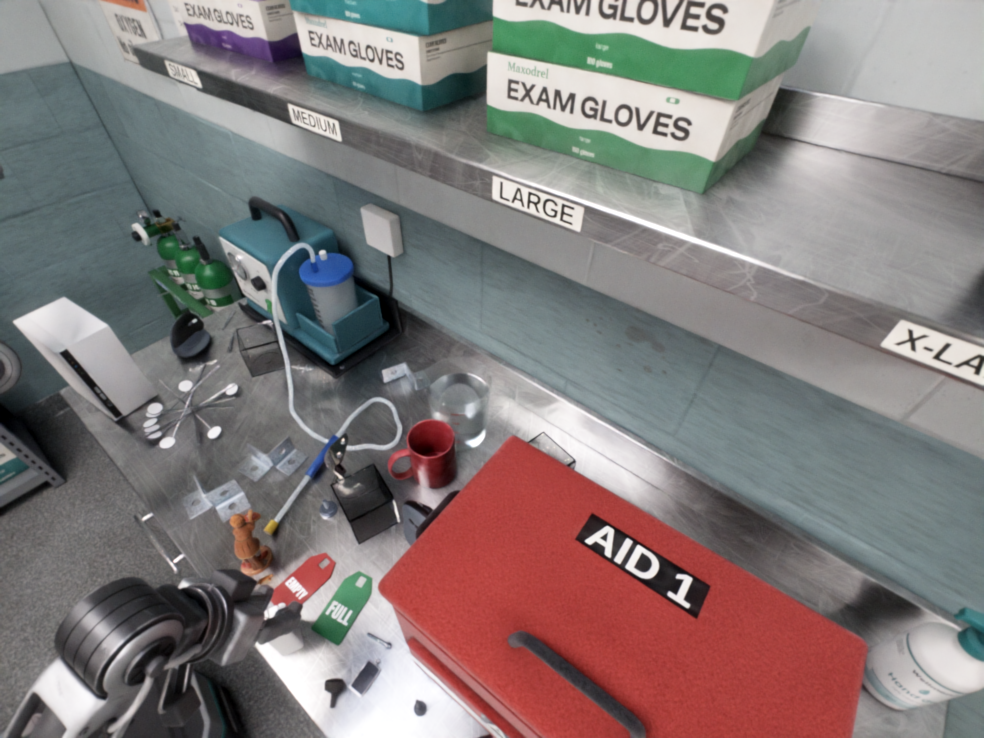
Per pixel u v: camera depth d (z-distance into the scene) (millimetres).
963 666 525
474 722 606
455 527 588
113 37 1288
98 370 875
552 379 889
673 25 318
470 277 879
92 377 873
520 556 562
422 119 488
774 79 373
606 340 748
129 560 1669
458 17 473
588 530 584
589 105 385
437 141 446
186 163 1463
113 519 1777
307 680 638
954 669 528
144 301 2185
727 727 448
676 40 322
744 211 350
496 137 453
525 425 937
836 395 563
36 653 1468
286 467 866
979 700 668
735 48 303
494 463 652
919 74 377
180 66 654
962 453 509
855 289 283
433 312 1026
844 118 414
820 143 435
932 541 584
